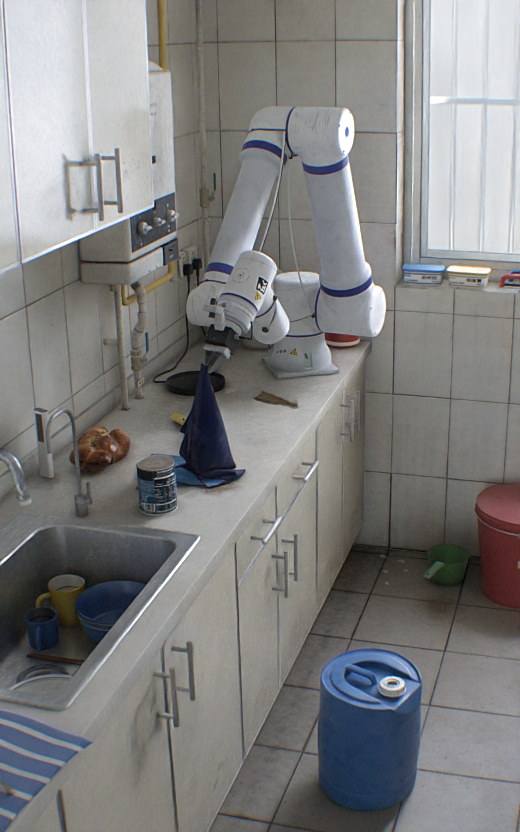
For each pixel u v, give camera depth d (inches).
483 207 140.52
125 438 107.55
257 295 101.55
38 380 105.33
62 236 80.73
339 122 110.41
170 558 87.53
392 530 155.22
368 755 99.99
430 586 145.57
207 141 142.29
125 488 101.07
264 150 112.35
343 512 141.14
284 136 111.96
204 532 92.13
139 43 90.39
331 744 101.70
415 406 147.45
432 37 134.33
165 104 114.48
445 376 144.69
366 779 101.10
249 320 101.27
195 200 142.74
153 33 123.59
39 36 73.74
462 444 147.45
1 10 68.33
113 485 101.77
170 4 127.49
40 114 75.32
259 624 106.24
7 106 70.74
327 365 133.06
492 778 107.14
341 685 101.08
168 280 131.49
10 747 64.10
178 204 136.96
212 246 147.52
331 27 132.22
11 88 71.00
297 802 104.72
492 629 134.64
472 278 139.51
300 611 122.72
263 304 103.30
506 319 139.47
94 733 67.29
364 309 125.50
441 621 136.90
